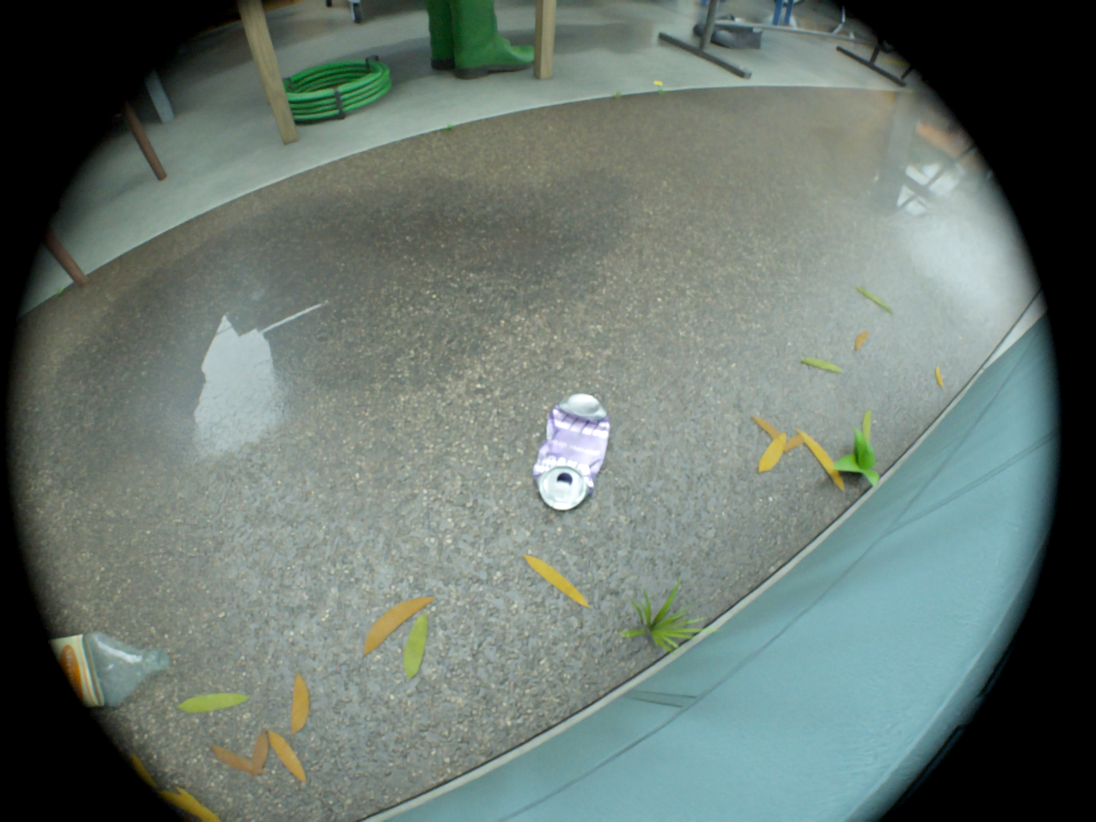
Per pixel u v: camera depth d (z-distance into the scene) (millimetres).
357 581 473
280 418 568
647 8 1787
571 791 210
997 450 230
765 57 1487
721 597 476
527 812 209
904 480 432
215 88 1225
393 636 447
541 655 444
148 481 514
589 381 609
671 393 605
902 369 650
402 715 408
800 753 115
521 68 1169
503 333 645
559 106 1034
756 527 516
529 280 699
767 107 1155
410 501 521
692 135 991
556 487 520
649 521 518
